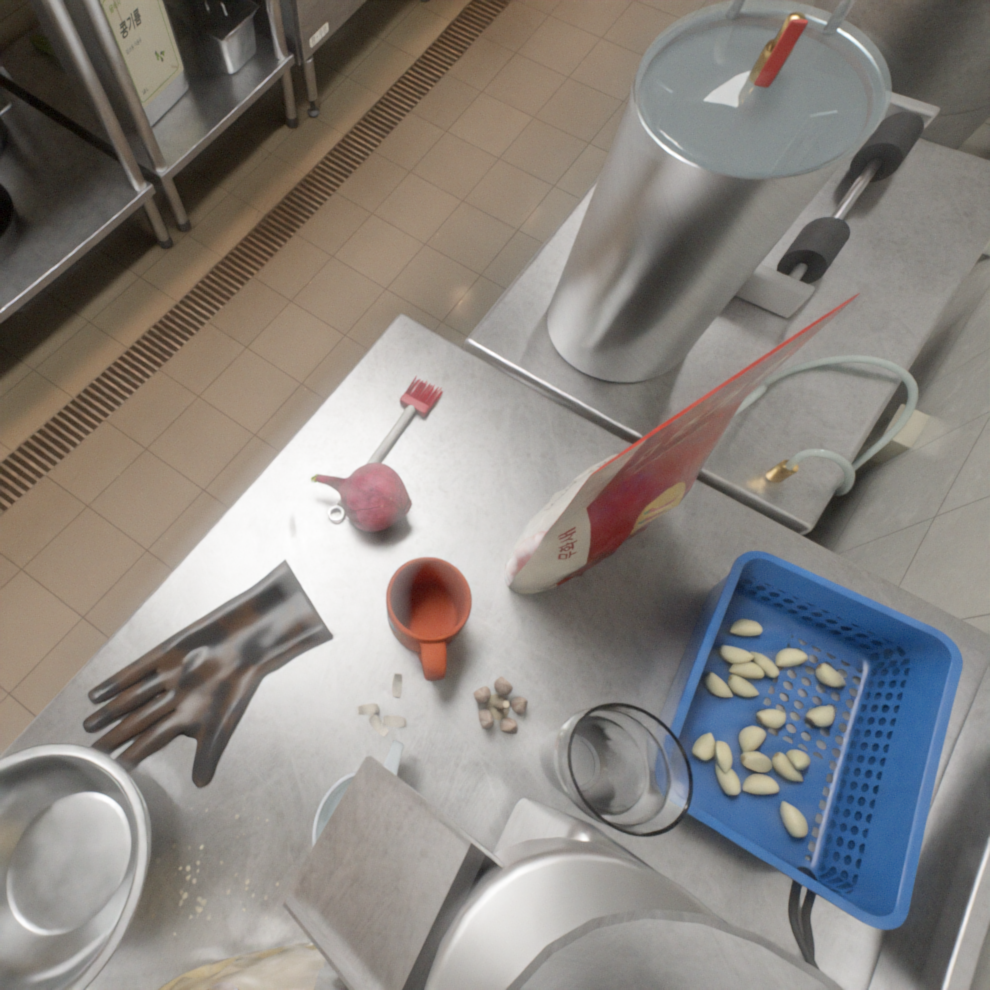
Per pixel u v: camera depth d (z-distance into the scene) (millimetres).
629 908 324
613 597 635
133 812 505
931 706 534
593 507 481
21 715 1367
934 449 1000
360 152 1998
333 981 451
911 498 959
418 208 1895
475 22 2180
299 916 379
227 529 668
